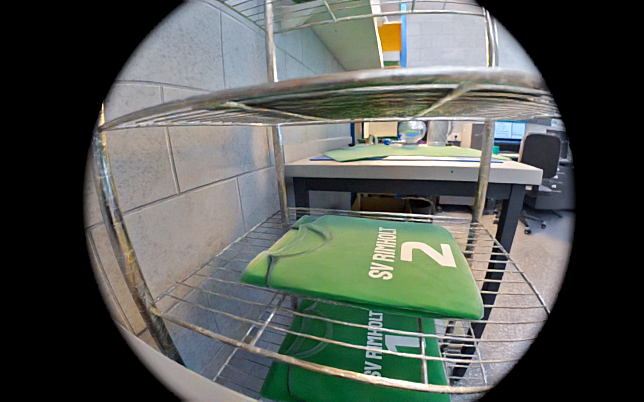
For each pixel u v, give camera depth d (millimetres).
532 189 1873
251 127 534
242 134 502
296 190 712
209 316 420
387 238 401
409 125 1260
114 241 218
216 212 437
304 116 324
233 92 129
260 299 610
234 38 439
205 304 410
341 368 394
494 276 615
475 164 563
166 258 328
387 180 626
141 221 286
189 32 326
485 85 139
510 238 570
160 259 317
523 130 2487
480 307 233
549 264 1451
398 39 1799
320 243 405
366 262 329
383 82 107
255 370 583
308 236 437
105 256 232
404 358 403
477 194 493
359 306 260
